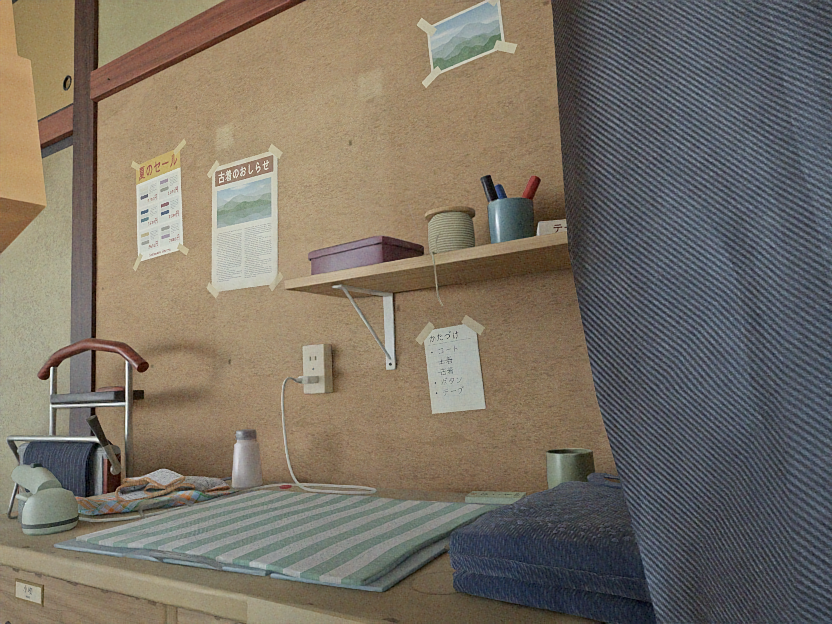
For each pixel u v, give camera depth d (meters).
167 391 1.456
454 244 0.947
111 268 1.613
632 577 0.435
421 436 1.076
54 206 1.809
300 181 1.271
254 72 1.368
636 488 0.099
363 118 1.193
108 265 1.622
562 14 0.121
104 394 1.330
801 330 0.087
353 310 1.175
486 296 1.026
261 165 1.334
